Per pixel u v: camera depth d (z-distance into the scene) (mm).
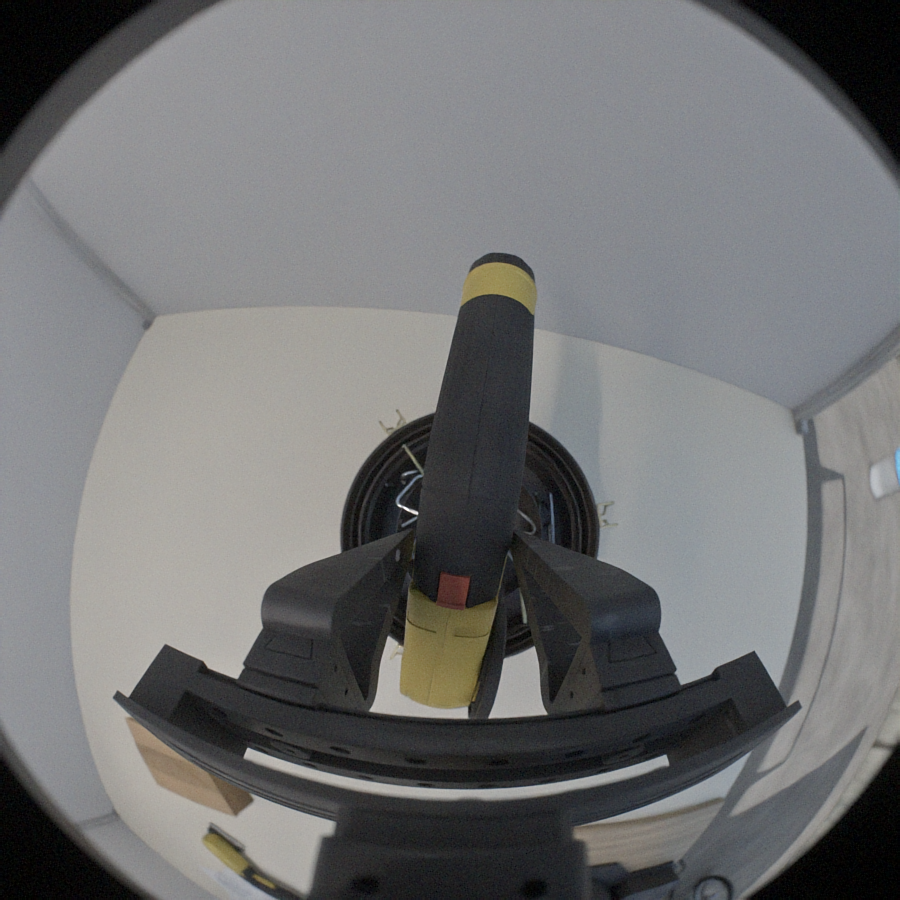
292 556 337
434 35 87
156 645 309
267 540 345
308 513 350
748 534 283
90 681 279
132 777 199
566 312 348
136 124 97
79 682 274
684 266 224
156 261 346
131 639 312
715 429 328
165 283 408
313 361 412
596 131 141
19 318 171
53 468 327
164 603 329
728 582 271
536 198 220
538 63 99
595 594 68
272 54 86
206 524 359
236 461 380
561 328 377
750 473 304
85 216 195
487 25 74
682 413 339
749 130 69
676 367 358
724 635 252
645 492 318
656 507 312
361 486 291
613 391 357
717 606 266
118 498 392
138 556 355
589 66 89
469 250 299
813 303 160
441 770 53
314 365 410
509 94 131
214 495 370
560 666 86
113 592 340
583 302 324
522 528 322
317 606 67
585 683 59
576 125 142
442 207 252
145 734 210
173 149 156
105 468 417
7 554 177
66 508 363
